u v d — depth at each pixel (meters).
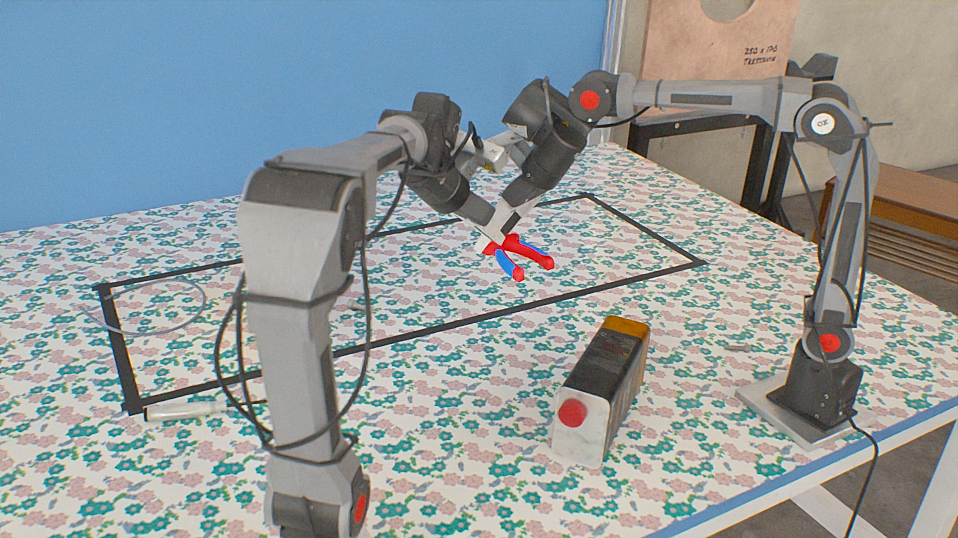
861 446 1.060
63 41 1.406
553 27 1.888
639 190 1.793
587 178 1.847
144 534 0.864
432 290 1.360
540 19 1.862
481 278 1.404
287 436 0.661
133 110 1.515
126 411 1.047
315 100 1.683
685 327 1.283
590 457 0.978
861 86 3.589
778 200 3.084
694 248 1.540
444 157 0.896
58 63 1.418
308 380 0.619
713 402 1.110
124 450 0.981
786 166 3.017
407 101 1.788
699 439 1.039
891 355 1.230
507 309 1.313
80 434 1.003
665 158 3.252
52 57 1.409
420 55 1.754
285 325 0.590
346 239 0.591
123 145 1.534
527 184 1.083
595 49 1.975
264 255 0.585
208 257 1.438
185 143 1.590
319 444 0.660
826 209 2.534
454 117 0.931
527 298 1.348
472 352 1.199
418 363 1.169
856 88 3.580
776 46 2.589
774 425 1.064
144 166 1.571
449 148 0.944
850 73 3.519
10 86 1.397
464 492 0.939
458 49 1.793
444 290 1.362
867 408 1.109
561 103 1.020
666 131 2.519
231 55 1.559
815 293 0.906
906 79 3.708
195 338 1.205
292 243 0.580
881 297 1.394
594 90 0.982
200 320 1.250
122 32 1.447
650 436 1.041
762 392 1.111
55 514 0.883
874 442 1.018
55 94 1.437
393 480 0.953
